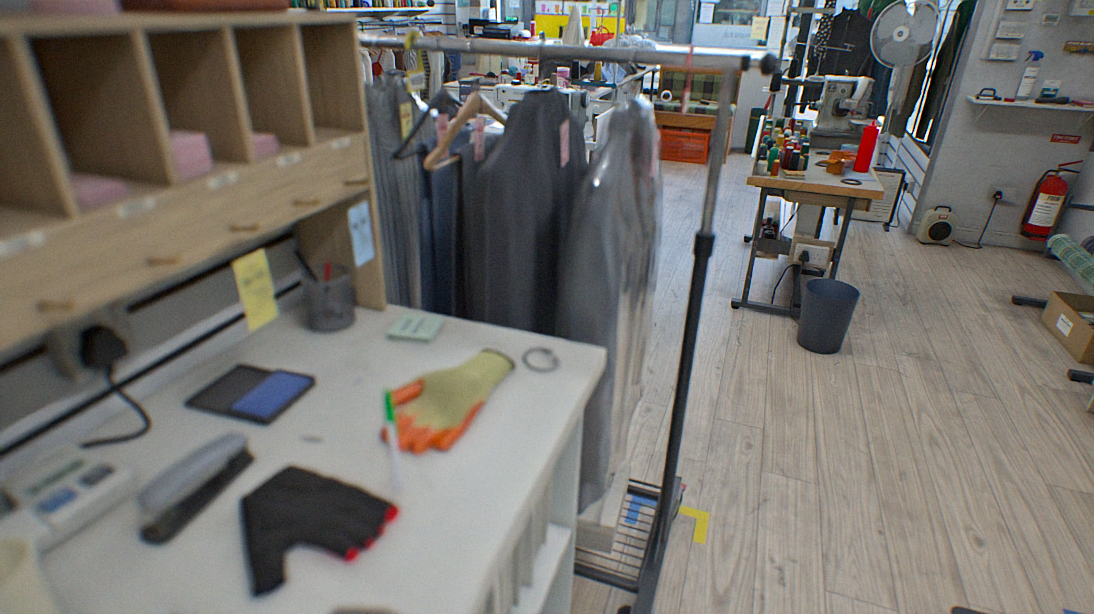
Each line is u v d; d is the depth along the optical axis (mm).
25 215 597
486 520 698
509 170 1075
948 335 2982
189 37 736
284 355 998
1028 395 2536
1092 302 3053
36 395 750
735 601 1627
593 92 4349
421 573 632
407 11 5864
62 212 591
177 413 856
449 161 1205
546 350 1025
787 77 3629
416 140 1487
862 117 3252
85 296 615
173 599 597
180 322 928
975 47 3728
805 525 1871
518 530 719
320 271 1154
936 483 2052
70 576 617
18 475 694
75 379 757
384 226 1408
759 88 6424
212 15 697
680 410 1407
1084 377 2620
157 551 647
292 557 645
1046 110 3740
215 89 756
